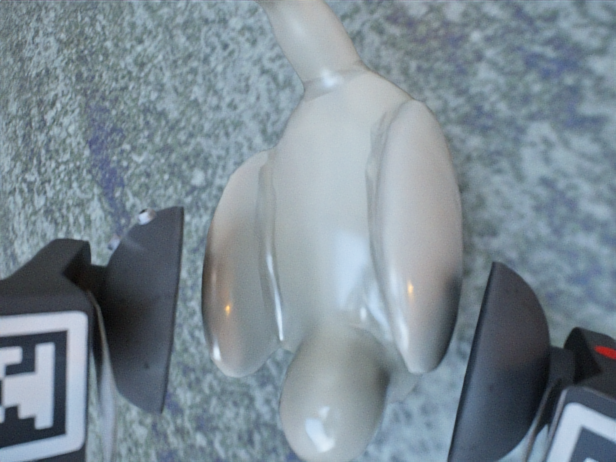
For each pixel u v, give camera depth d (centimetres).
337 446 8.9
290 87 17.4
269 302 11.3
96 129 23.5
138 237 8.4
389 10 15.7
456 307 9.4
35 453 6.0
